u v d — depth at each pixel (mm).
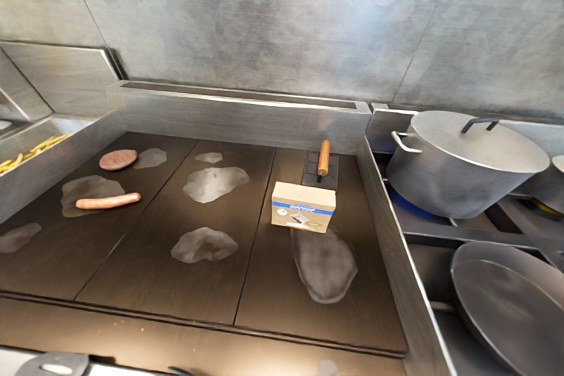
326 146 597
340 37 557
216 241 434
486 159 388
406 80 615
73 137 566
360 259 420
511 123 597
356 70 611
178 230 449
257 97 631
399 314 348
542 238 468
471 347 350
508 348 308
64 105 790
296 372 309
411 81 615
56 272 373
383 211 451
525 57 541
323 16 529
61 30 628
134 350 319
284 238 447
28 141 716
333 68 615
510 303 356
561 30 495
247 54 615
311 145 693
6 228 433
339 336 322
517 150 409
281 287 372
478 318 336
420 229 470
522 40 517
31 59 672
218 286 368
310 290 371
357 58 588
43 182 510
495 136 445
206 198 522
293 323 332
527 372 289
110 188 531
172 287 363
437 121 492
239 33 578
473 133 449
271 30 564
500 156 394
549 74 562
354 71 614
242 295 359
